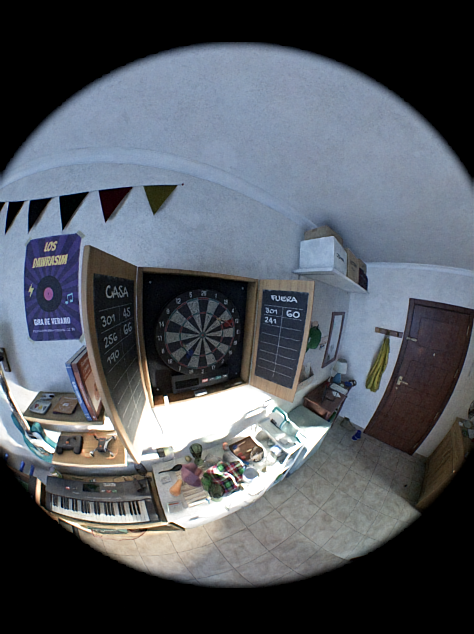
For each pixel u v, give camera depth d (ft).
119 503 0.764
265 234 2.537
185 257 1.875
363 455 3.217
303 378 4.112
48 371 0.954
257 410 3.320
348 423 5.041
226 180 1.867
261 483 1.949
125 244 1.419
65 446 0.735
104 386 0.693
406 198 0.992
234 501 1.626
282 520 1.601
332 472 2.990
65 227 0.899
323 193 1.873
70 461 0.611
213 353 2.185
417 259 2.626
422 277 2.851
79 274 1.159
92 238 1.162
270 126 0.818
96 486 0.828
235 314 2.283
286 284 1.992
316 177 1.536
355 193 1.560
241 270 2.391
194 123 0.782
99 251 0.639
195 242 1.905
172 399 1.875
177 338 1.852
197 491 1.542
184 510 1.091
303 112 0.525
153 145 1.000
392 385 3.816
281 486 2.890
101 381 0.670
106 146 0.702
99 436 1.304
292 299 1.955
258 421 3.466
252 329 2.376
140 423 1.163
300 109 0.496
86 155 0.634
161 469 1.860
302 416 4.005
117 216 1.270
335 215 2.447
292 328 1.986
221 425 2.758
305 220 2.964
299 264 3.215
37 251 0.711
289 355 2.036
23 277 0.627
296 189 1.962
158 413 1.967
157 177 1.381
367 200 1.586
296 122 0.686
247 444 2.839
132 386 1.166
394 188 0.983
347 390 4.604
